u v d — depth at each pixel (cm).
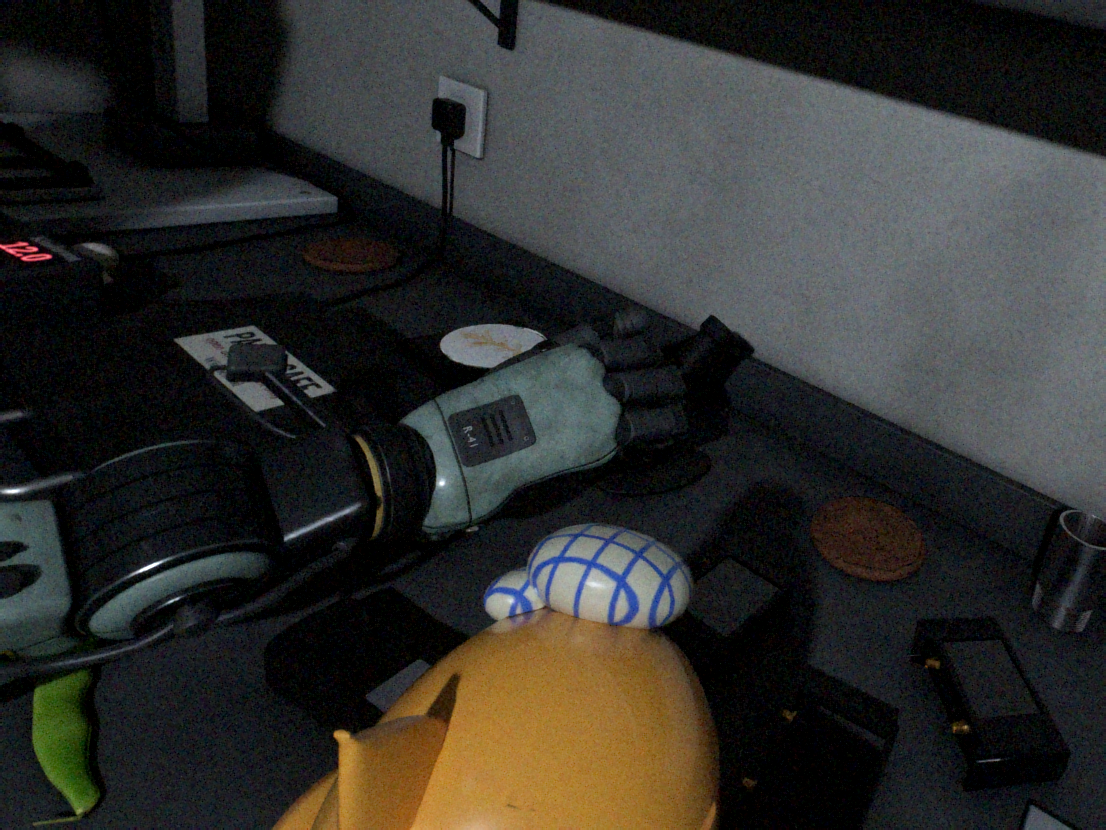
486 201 93.2
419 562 49.6
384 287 85.1
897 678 49.8
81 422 45.4
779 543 59.8
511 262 90.5
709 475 66.2
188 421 47.7
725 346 62.8
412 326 78.9
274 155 111.3
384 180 102.3
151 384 50.2
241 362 41.5
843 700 44.2
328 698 37.0
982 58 61.1
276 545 35.0
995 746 43.7
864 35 65.6
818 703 43.8
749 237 75.3
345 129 104.5
